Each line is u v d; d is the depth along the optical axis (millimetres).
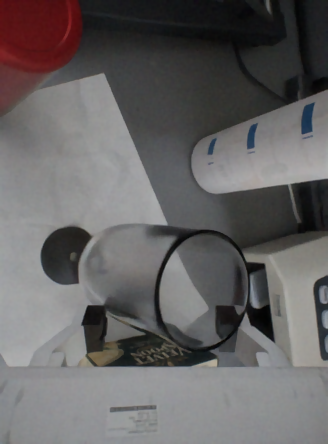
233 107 445
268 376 121
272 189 486
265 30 424
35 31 168
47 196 309
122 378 118
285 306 368
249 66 463
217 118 429
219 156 354
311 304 388
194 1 360
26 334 296
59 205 314
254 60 469
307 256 402
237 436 101
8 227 290
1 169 288
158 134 378
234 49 444
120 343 332
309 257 402
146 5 327
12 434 100
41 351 139
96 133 336
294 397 113
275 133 290
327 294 398
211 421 105
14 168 293
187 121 402
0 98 209
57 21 176
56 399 111
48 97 311
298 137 270
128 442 99
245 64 459
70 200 320
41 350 139
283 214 498
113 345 327
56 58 175
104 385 116
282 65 503
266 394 114
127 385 116
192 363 289
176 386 116
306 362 381
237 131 337
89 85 333
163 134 382
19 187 295
